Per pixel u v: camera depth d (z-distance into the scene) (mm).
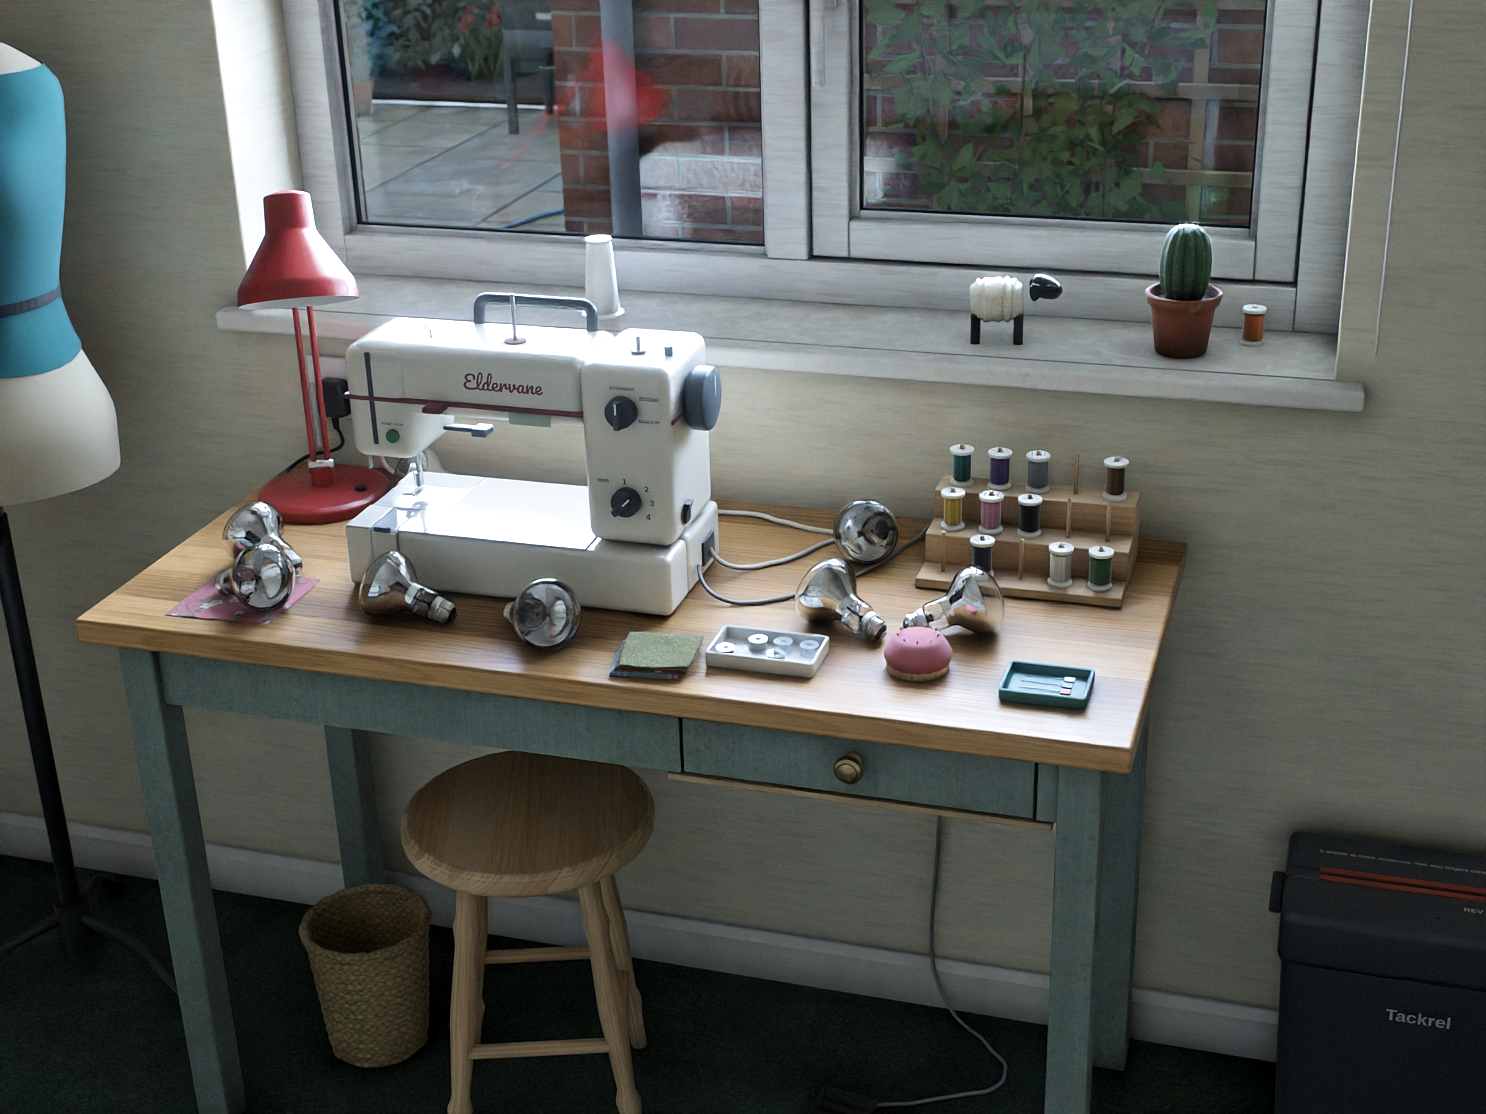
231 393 2745
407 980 2646
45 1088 2674
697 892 2846
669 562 2208
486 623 2242
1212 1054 2670
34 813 3179
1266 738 2485
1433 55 2113
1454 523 2306
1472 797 2433
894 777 2083
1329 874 2401
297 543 2466
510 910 2943
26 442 2480
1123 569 2265
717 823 2787
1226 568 2412
